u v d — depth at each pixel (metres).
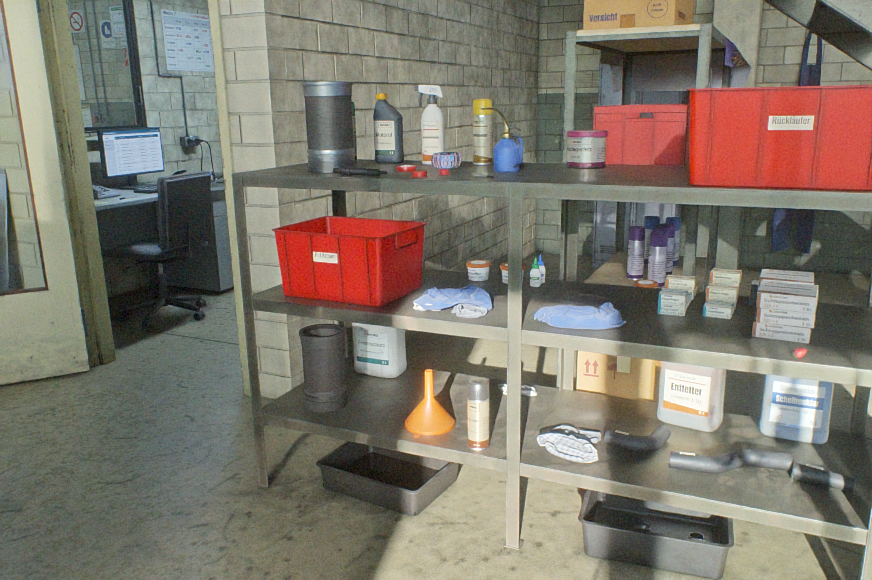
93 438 2.952
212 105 5.854
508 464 2.120
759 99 1.645
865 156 1.595
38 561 2.159
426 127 2.439
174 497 2.498
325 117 2.185
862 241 5.327
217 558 2.158
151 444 2.891
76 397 3.372
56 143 3.473
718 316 2.084
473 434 2.178
